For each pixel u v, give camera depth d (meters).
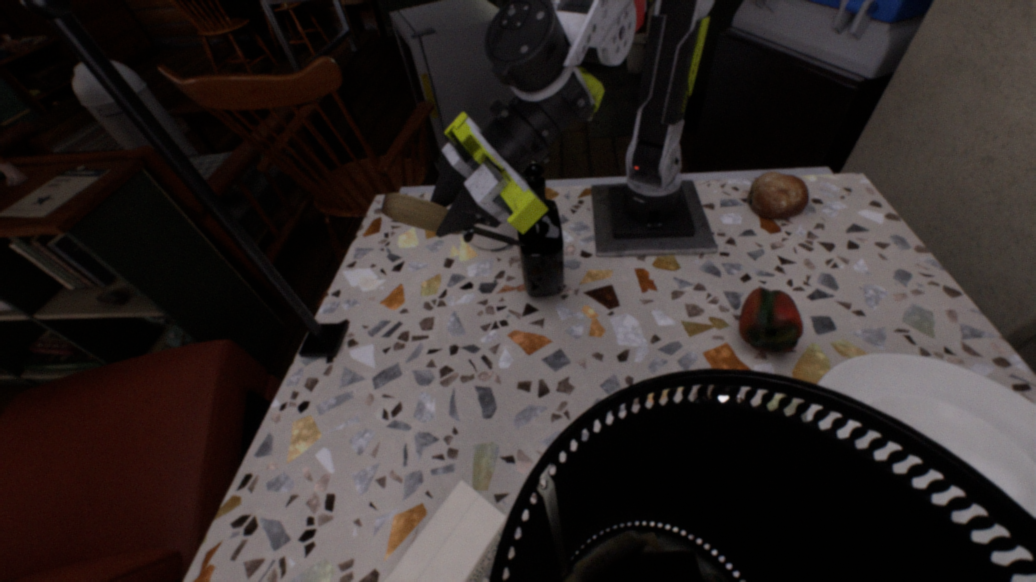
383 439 0.549
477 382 0.592
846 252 0.691
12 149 2.018
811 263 0.682
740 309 0.634
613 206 0.789
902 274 0.650
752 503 0.291
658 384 0.195
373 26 4.739
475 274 0.738
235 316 1.560
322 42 4.612
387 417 0.569
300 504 0.503
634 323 0.635
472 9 1.906
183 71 4.390
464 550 0.399
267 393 1.356
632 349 0.605
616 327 0.633
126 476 0.957
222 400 1.132
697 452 0.268
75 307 1.352
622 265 0.719
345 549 0.466
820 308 0.622
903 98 0.908
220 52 4.720
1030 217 0.667
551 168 2.497
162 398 1.069
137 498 0.937
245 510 0.505
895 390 0.492
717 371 0.195
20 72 4.026
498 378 0.594
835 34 1.141
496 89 1.981
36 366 1.660
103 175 1.162
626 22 0.379
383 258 0.790
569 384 0.577
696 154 1.764
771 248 0.713
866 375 0.503
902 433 0.172
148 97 2.596
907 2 0.993
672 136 0.631
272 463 0.541
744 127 1.476
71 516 0.913
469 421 0.554
